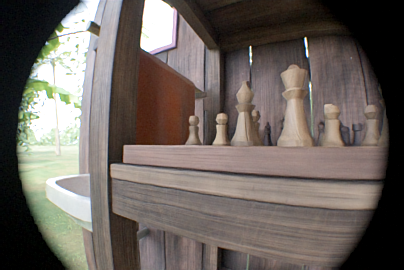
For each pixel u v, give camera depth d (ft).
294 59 1.390
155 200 0.462
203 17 1.271
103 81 0.575
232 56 1.653
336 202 0.267
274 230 0.320
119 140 0.592
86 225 1.200
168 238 1.965
